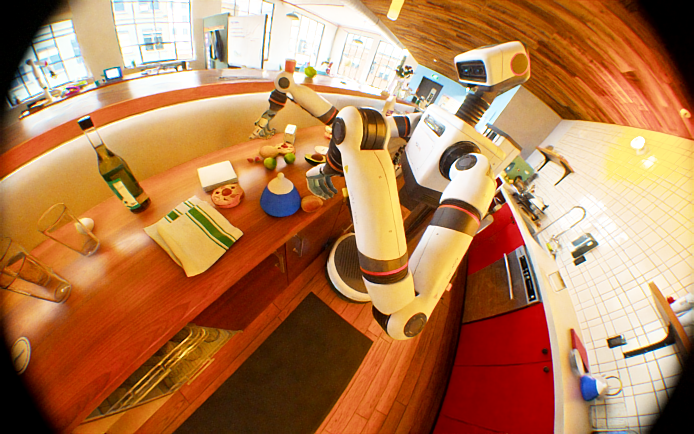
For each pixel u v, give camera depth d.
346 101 1.096
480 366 0.724
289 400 0.643
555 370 0.335
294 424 0.564
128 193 0.259
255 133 0.488
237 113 0.557
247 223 0.435
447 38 1.893
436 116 0.402
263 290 0.659
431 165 0.392
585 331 0.491
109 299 0.174
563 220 1.134
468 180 0.265
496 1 0.609
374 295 0.228
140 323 0.189
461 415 0.558
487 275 1.247
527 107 1.910
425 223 0.661
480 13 0.885
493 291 1.062
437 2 1.068
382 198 0.193
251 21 1.648
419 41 2.676
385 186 0.192
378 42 5.163
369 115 0.175
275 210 0.454
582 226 0.877
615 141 0.616
